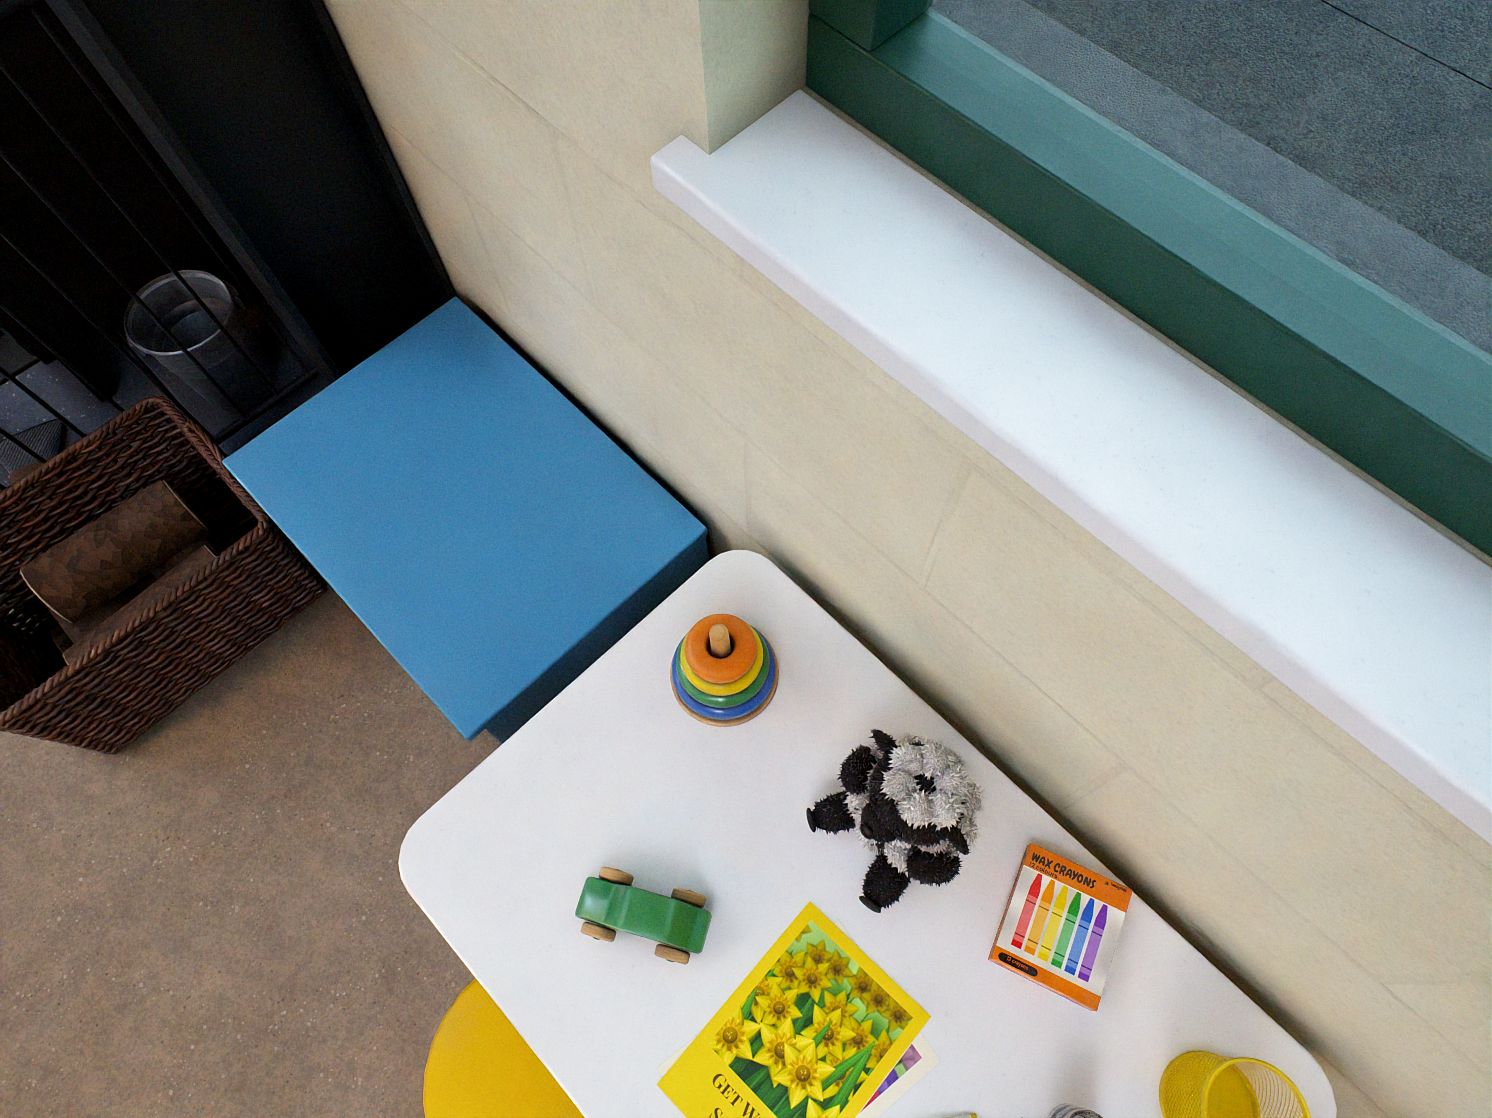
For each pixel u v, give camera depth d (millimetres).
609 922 876
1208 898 858
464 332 1325
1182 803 770
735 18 576
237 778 1486
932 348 578
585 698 1011
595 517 1206
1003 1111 853
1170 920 964
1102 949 890
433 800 1467
